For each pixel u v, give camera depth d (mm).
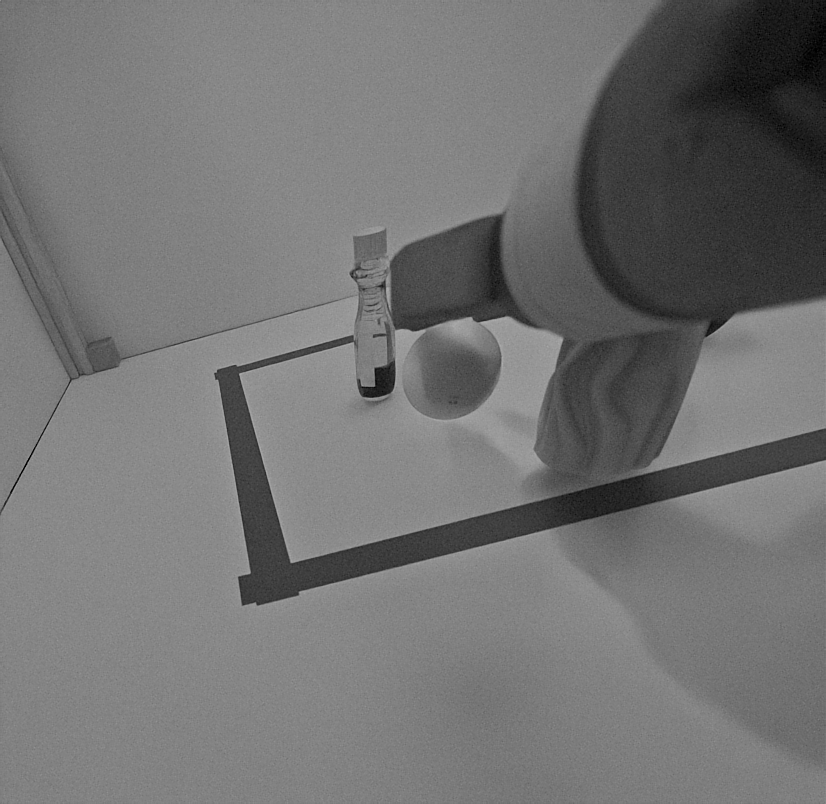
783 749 173
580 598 240
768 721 181
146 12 518
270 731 222
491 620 242
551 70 594
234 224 655
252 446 437
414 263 176
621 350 229
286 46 549
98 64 539
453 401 281
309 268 703
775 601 217
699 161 70
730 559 238
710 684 196
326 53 558
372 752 205
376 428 413
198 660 263
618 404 246
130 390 629
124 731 239
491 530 289
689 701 193
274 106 582
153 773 219
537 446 300
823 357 349
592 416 257
